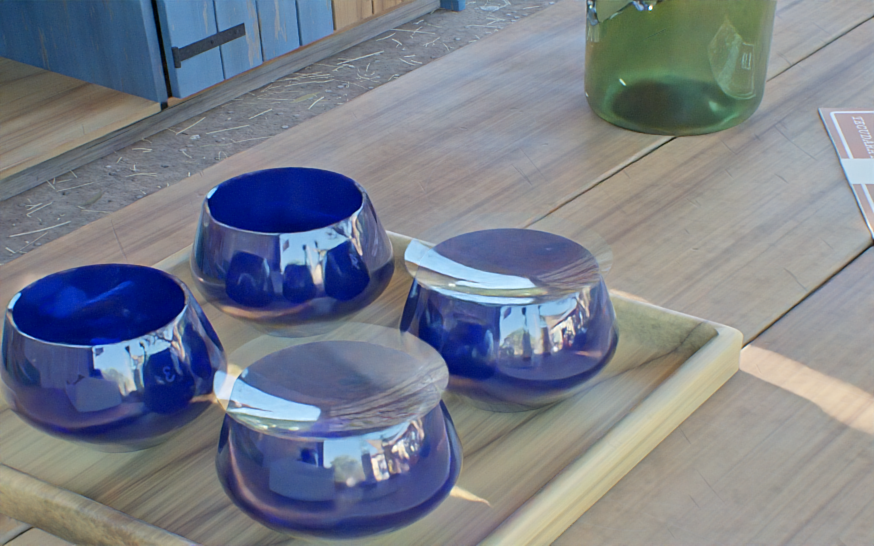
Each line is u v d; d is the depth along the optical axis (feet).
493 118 2.383
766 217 2.104
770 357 1.823
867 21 2.678
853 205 2.127
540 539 1.516
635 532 1.566
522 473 1.622
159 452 1.666
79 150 8.051
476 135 2.335
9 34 8.532
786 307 1.917
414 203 2.159
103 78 8.287
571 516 1.557
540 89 2.469
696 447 1.681
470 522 1.558
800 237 2.057
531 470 1.626
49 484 1.552
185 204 2.171
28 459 1.660
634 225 2.094
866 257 2.010
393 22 9.576
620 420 1.627
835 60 2.539
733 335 1.751
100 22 8.022
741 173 2.213
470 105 2.424
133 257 2.050
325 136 2.343
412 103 2.435
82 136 7.837
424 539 1.538
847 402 1.744
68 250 2.069
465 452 1.654
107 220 2.137
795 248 2.033
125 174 8.029
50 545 1.568
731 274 1.982
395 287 1.940
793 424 1.712
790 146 2.282
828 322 1.883
